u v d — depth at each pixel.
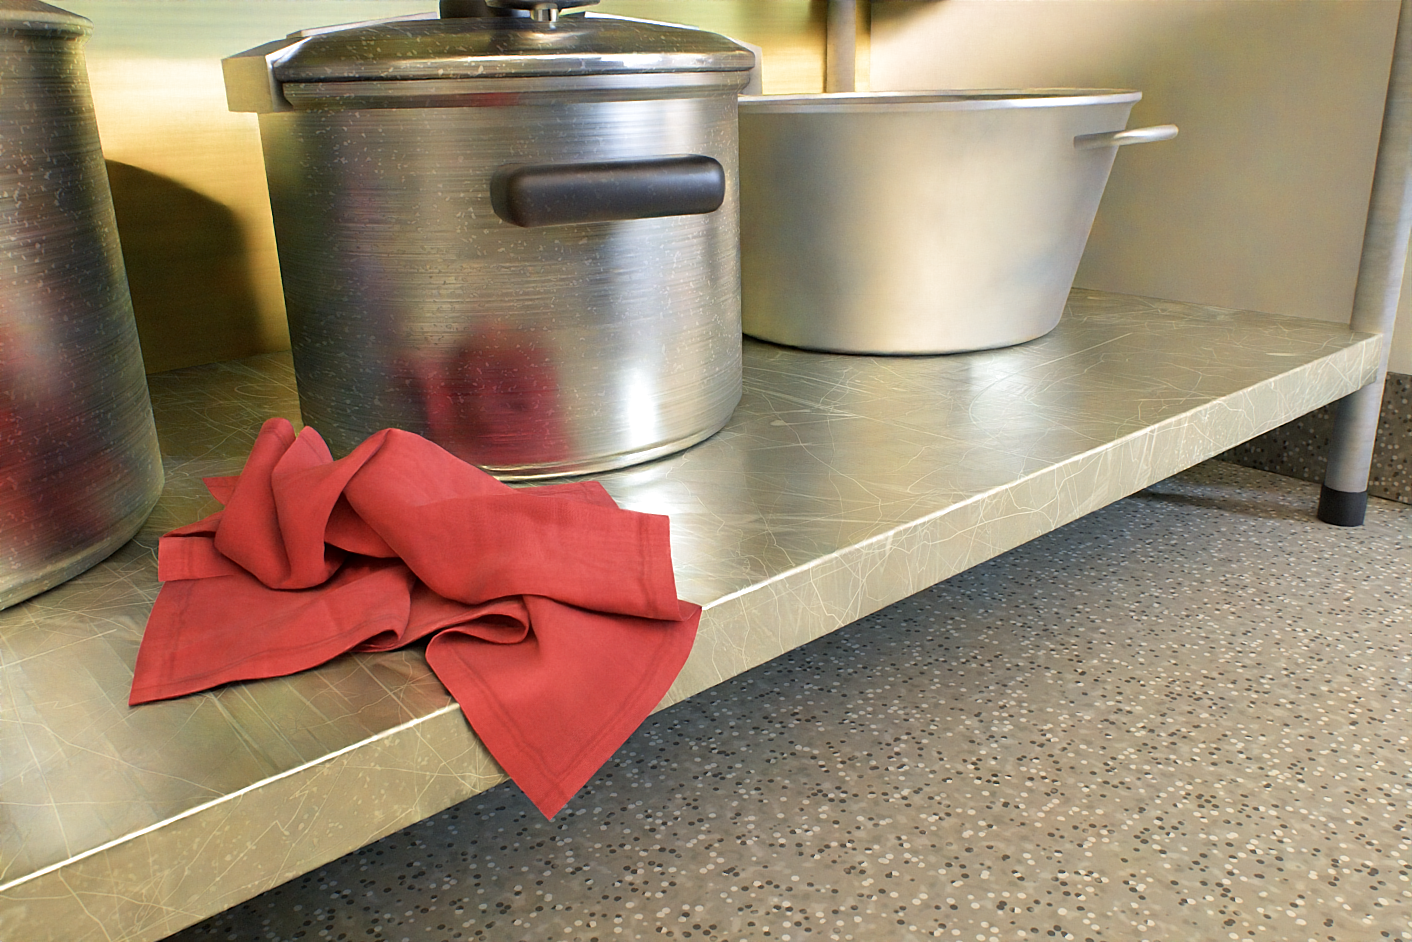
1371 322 0.721
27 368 0.378
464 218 0.453
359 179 0.457
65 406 0.394
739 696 0.576
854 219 0.650
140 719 0.319
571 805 0.494
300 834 0.300
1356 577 0.689
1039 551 0.738
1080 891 0.435
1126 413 0.572
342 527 0.391
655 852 0.463
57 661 0.353
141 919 0.277
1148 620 0.643
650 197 0.430
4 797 0.286
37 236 0.379
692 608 0.367
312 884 0.449
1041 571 0.709
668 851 0.463
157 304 0.708
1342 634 0.622
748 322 0.740
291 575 0.386
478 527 0.369
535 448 0.486
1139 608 0.657
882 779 0.506
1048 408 0.584
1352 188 0.778
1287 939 0.408
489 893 0.442
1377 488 0.809
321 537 0.377
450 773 0.327
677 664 0.362
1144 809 0.481
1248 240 0.838
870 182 0.636
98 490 0.411
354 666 0.345
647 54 0.449
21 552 0.383
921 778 0.506
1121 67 0.880
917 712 0.558
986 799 0.490
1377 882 0.435
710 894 0.438
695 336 0.514
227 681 0.333
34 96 0.376
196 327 0.726
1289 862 0.447
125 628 0.373
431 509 0.367
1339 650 0.605
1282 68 0.793
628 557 0.368
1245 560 0.716
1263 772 0.504
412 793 0.320
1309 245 0.807
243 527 0.401
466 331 0.468
